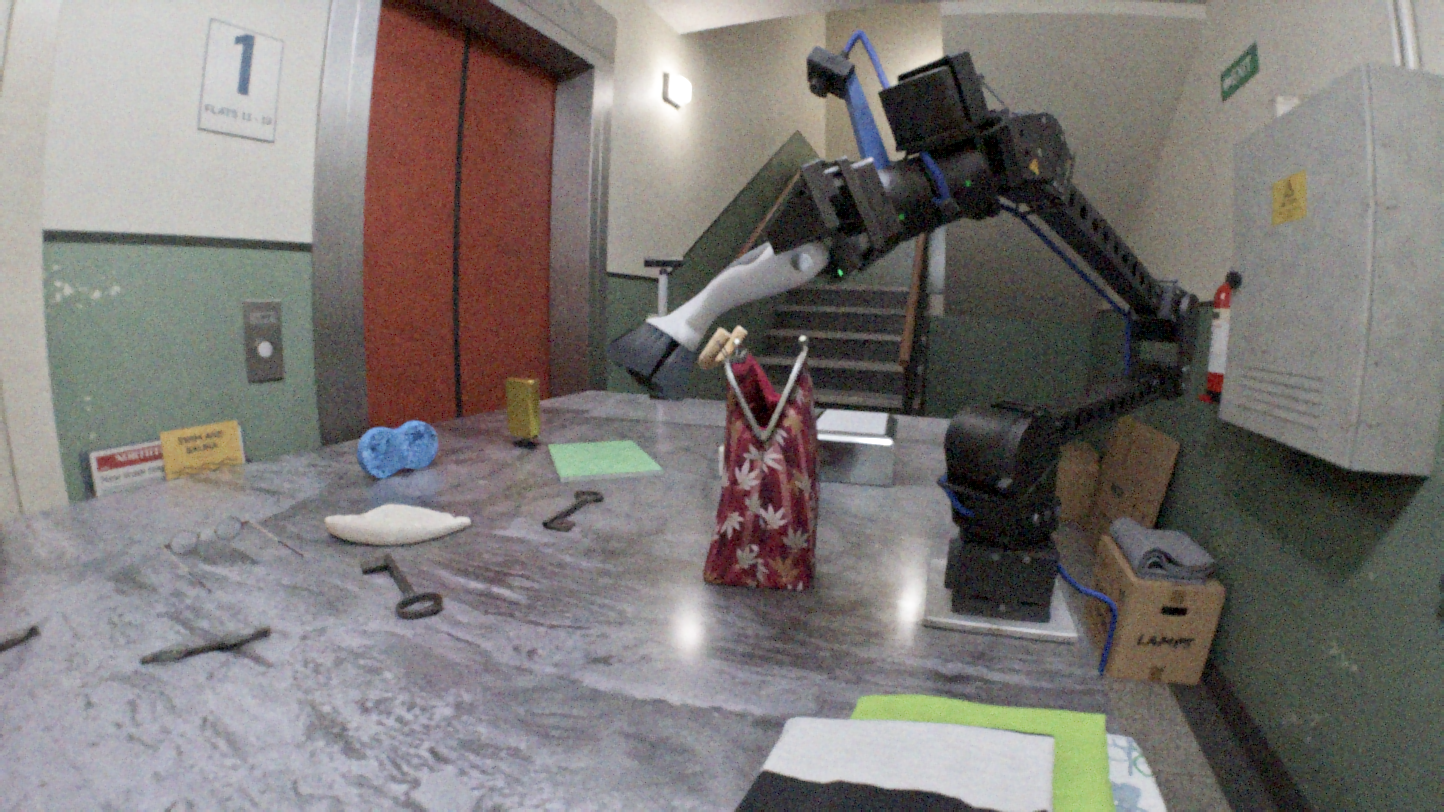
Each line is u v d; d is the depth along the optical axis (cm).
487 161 167.1
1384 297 71.5
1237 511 149.1
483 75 159.0
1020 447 41.9
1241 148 118.1
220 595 43.1
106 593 38.7
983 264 337.3
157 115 68.3
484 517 70.8
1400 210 67.8
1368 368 74.4
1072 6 179.1
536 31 155.1
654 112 229.3
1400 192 67.3
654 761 31.1
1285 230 100.4
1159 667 154.0
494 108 166.0
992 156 40.0
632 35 205.8
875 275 533.5
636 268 229.4
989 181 37.2
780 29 380.2
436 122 145.7
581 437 120.7
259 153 87.8
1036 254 315.1
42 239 54.9
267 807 22.6
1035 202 46.3
